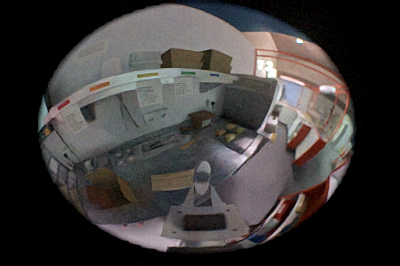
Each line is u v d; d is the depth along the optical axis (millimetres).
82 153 267
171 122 717
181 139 642
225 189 929
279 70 2423
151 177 367
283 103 2510
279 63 2122
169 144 614
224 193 871
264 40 670
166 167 447
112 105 352
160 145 576
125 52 198
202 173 264
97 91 114
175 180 372
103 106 313
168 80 251
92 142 328
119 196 211
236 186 954
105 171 220
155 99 265
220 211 81
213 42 418
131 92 391
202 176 258
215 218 57
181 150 572
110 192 208
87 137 290
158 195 285
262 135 725
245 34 420
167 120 680
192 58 303
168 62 273
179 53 251
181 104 677
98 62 134
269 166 1183
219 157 522
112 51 140
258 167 1209
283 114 2425
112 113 374
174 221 55
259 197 697
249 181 997
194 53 280
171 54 240
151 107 534
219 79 387
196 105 783
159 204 238
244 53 697
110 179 231
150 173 398
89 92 97
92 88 98
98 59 119
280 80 2759
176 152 554
